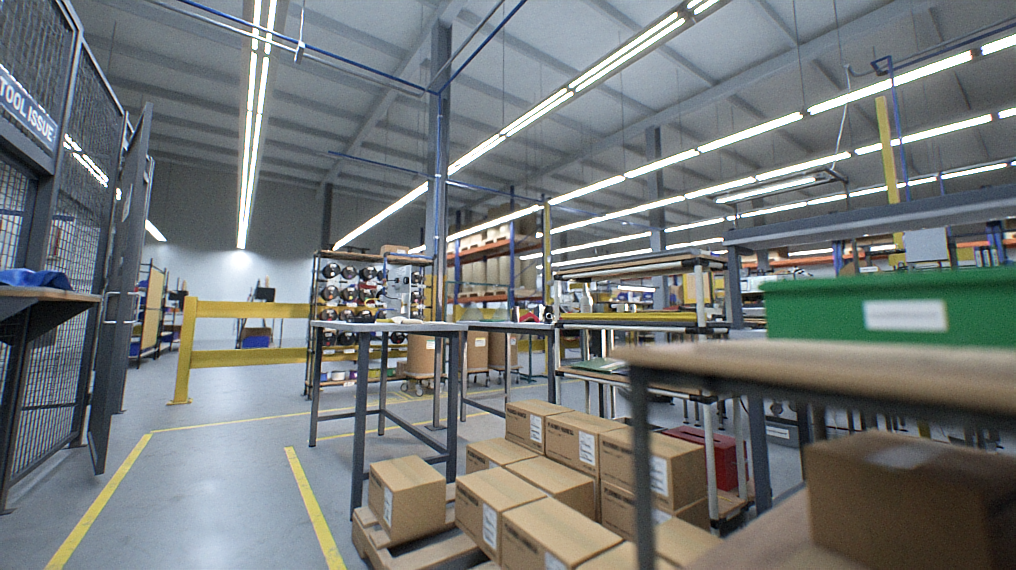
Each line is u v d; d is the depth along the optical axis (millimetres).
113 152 2689
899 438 751
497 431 2942
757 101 8909
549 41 7048
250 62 3640
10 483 1732
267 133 10749
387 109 9430
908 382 309
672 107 8798
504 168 13090
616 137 10078
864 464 623
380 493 1414
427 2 5962
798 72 7851
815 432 912
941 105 8990
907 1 5723
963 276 586
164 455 2369
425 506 1361
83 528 1557
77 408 2485
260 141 5265
